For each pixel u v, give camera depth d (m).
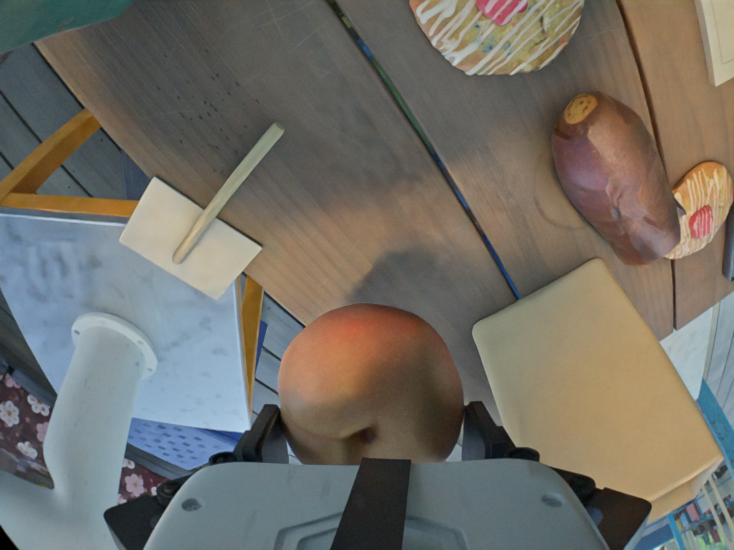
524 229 0.292
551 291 0.322
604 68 0.224
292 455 2.051
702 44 0.215
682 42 0.214
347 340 0.147
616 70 0.226
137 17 0.169
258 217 0.256
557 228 0.296
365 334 0.149
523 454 0.125
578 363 0.269
